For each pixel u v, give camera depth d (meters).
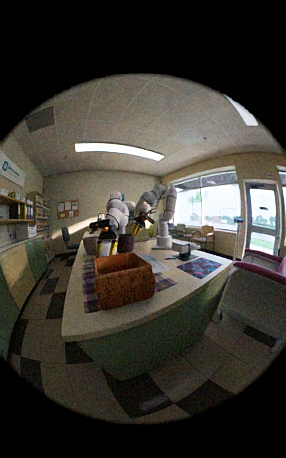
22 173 0.939
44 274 1.886
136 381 0.358
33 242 1.455
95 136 1.359
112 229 0.512
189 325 0.425
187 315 0.373
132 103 0.564
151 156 2.441
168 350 0.424
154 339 0.313
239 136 0.613
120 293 0.269
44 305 1.001
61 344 0.561
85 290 0.353
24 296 0.846
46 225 2.472
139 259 0.369
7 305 0.410
